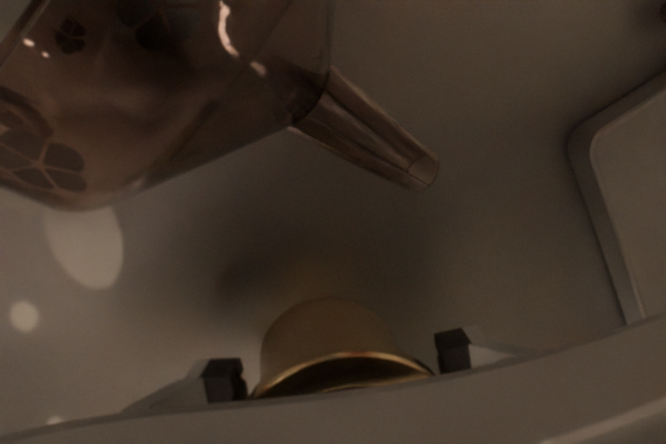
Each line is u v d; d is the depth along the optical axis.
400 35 0.184
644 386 0.085
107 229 0.144
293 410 0.091
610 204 0.181
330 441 0.079
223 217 0.159
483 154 0.192
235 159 0.162
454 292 0.186
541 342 0.198
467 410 0.088
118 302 0.143
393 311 0.177
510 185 0.196
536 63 0.202
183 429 0.083
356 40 0.178
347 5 0.178
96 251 0.142
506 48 0.198
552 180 0.202
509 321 0.193
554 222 0.202
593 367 0.098
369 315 0.164
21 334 0.131
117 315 0.143
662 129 0.219
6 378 0.129
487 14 0.196
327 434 0.082
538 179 0.200
